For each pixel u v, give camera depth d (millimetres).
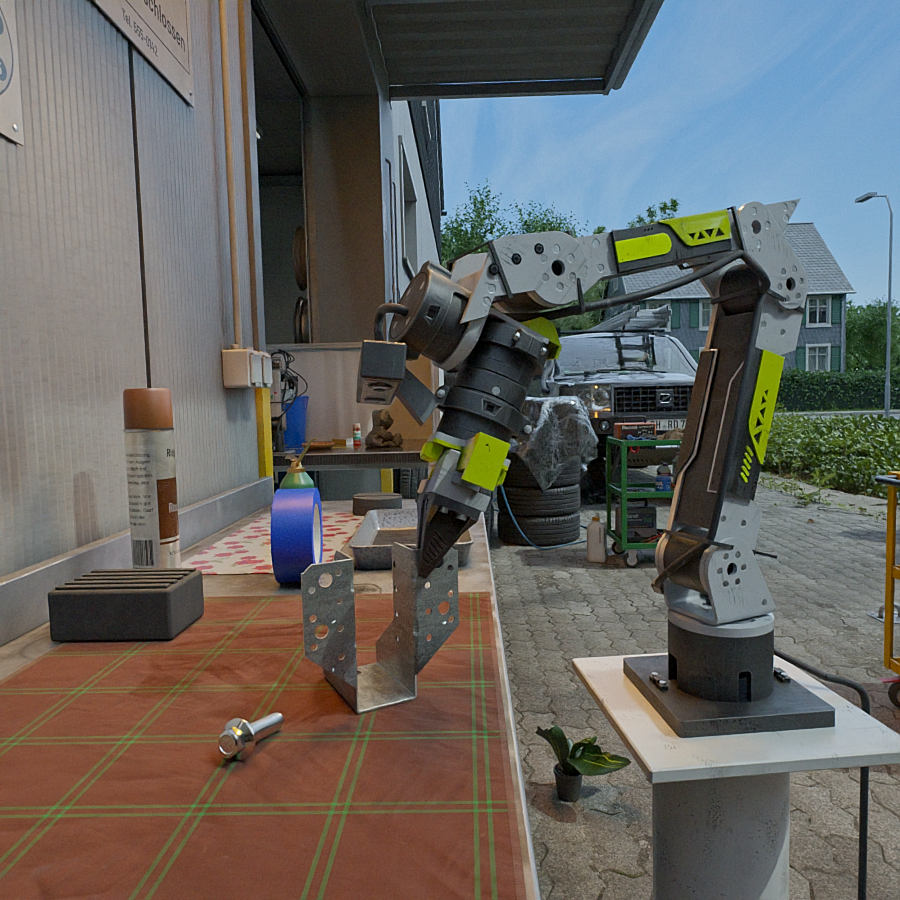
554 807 1755
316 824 356
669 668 644
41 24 787
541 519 4816
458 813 363
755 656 592
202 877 318
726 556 589
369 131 3983
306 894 306
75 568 762
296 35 3308
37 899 307
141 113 1033
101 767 418
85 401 862
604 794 1807
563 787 1772
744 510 601
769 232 588
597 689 662
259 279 1564
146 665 581
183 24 1179
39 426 768
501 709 483
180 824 359
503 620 3245
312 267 4104
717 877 594
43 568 705
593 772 1691
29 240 756
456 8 3799
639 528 4368
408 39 4155
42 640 655
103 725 473
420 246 7694
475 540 1070
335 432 3972
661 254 542
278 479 4201
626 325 8420
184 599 666
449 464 465
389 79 4615
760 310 582
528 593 3682
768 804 588
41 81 786
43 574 705
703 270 546
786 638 2916
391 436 3355
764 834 588
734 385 600
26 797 388
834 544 4677
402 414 3968
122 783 400
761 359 593
